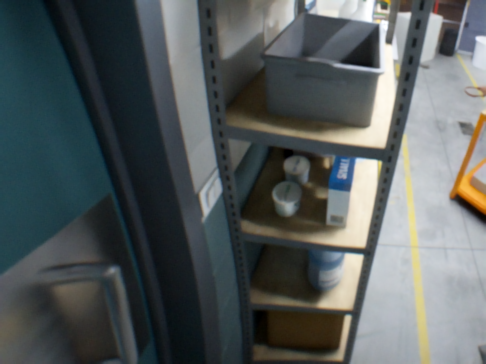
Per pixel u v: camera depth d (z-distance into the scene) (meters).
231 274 0.832
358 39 1.028
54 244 0.419
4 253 0.376
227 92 0.700
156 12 0.407
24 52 0.344
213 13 0.526
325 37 1.020
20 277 0.397
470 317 1.411
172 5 0.447
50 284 0.431
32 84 0.355
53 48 0.367
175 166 0.499
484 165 2.256
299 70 0.653
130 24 0.378
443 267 1.644
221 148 0.655
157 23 0.413
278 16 1.038
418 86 3.932
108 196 0.477
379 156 0.670
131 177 0.493
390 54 1.209
